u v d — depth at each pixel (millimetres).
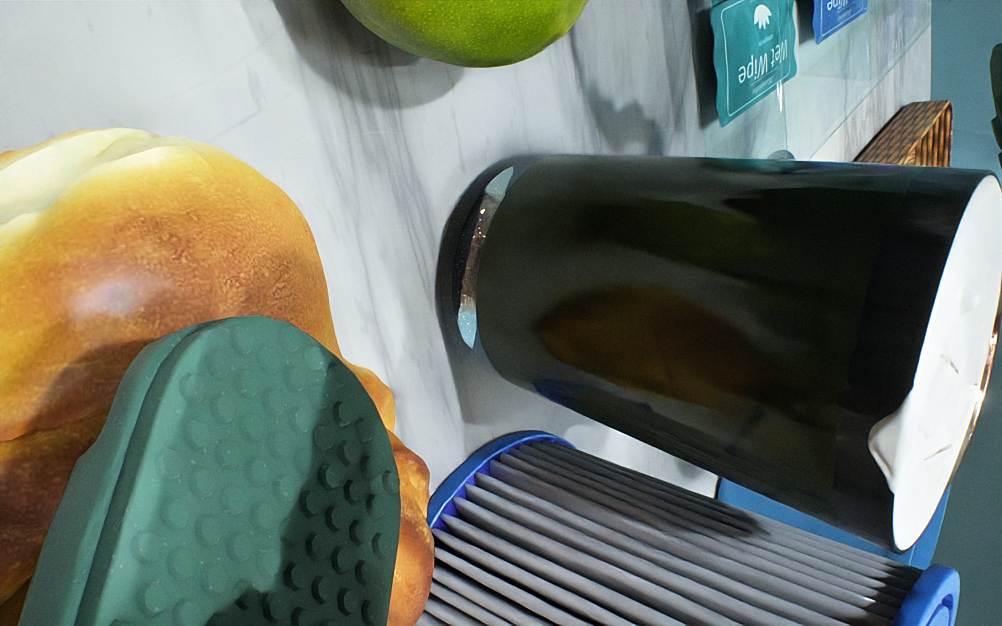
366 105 207
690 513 236
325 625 91
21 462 116
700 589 209
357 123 206
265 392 94
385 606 101
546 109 259
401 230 225
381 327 226
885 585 201
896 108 530
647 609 210
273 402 94
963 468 536
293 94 190
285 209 163
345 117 203
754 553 217
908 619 185
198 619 77
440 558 245
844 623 191
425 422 248
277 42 184
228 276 140
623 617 220
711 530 227
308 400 100
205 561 81
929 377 156
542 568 229
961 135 933
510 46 176
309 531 94
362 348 223
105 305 126
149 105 164
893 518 164
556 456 273
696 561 220
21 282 121
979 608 448
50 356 120
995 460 535
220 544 83
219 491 85
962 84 917
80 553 74
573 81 266
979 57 888
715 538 225
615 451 336
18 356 119
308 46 190
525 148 256
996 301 209
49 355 120
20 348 120
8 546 116
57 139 144
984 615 443
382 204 218
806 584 205
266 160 189
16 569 117
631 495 247
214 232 140
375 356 227
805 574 209
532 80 251
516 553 235
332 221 207
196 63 170
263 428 91
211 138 177
